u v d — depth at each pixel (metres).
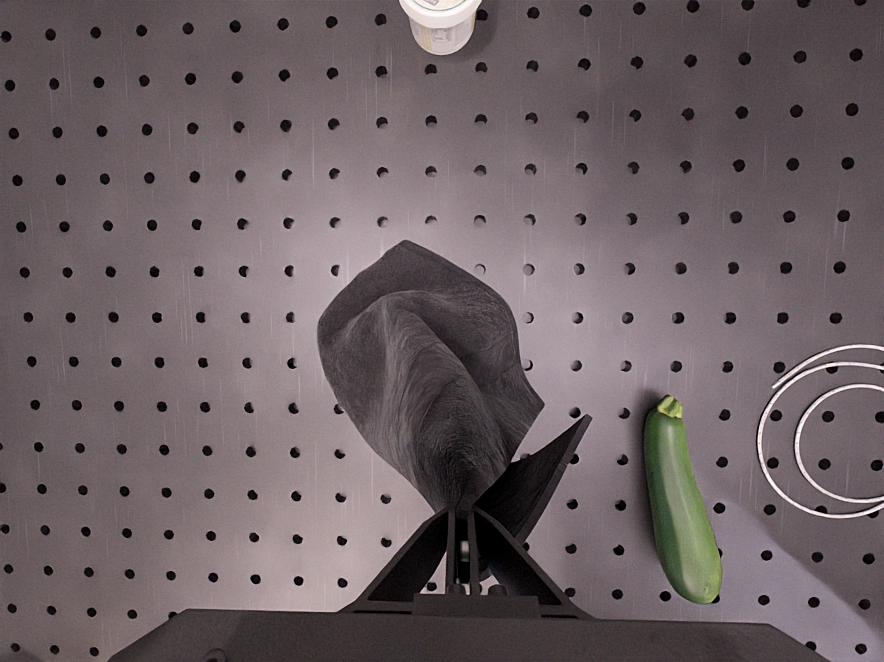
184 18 0.348
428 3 0.286
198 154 0.356
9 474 0.392
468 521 0.110
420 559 0.108
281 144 0.351
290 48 0.345
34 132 0.364
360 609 0.086
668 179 0.334
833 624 0.355
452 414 0.162
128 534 0.394
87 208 0.366
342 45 0.342
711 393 0.346
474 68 0.337
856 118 0.322
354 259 0.355
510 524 0.148
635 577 0.362
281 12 0.343
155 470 0.382
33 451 0.389
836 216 0.329
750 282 0.337
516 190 0.342
